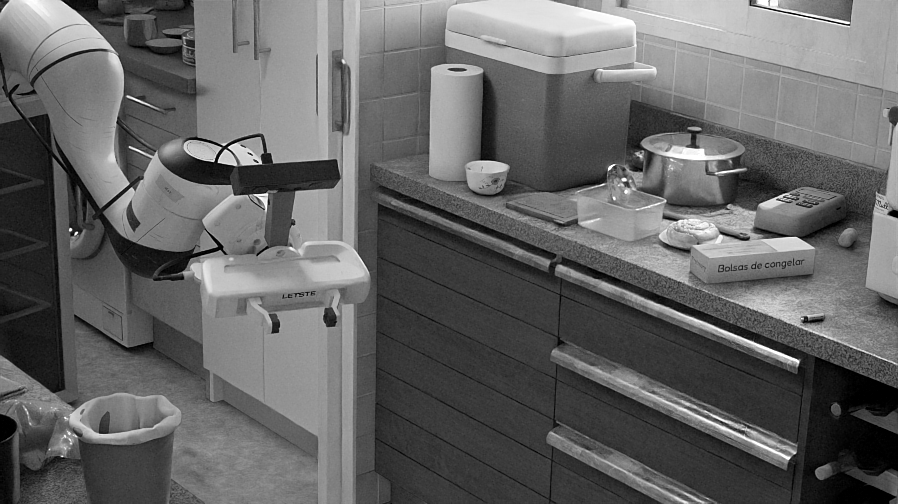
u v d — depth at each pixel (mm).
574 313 3162
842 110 3313
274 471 4032
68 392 4341
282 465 4064
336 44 3480
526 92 3365
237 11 3901
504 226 3246
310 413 3992
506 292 3312
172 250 1984
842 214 3250
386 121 3573
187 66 4239
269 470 4037
